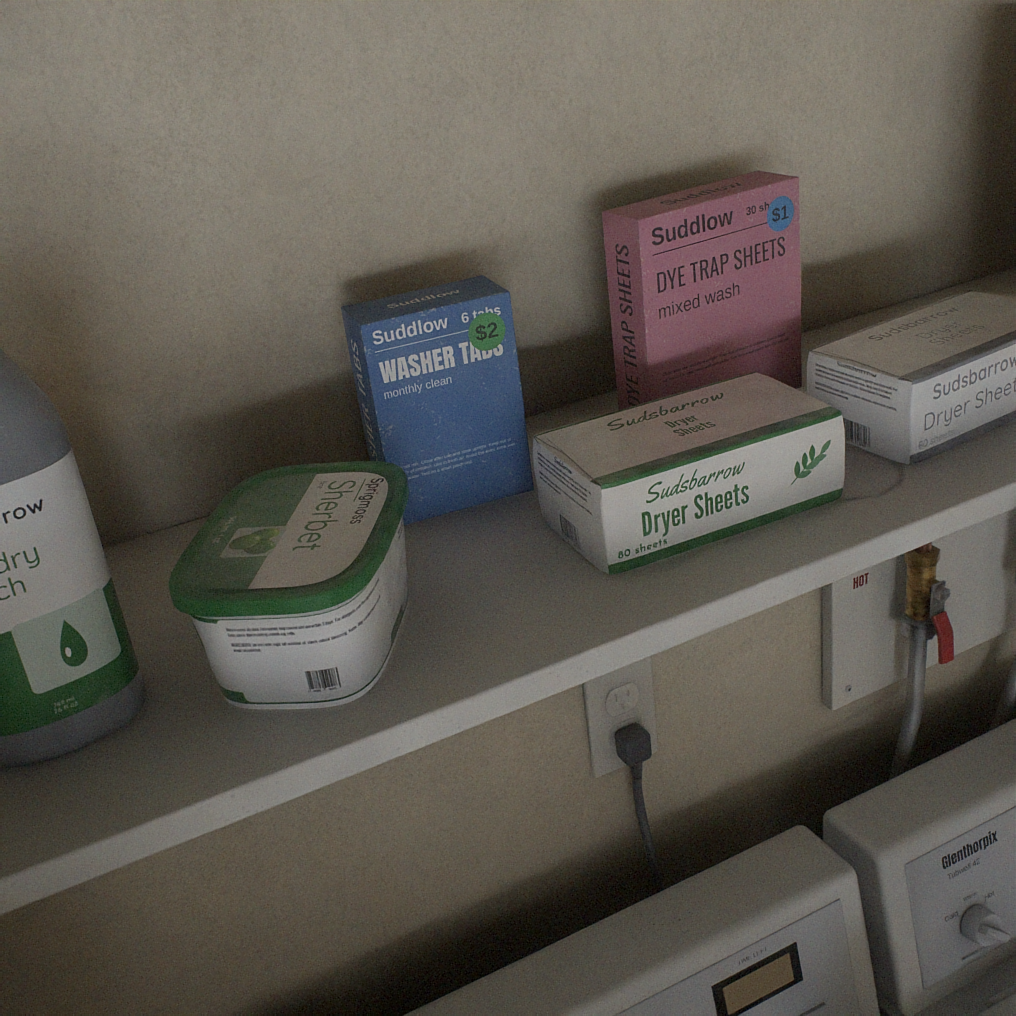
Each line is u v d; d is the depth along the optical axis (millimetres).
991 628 1262
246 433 839
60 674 588
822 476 733
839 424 723
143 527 830
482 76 823
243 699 619
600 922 1048
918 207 1036
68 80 712
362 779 990
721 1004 1020
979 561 1214
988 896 1132
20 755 595
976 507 729
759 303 866
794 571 680
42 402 559
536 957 1021
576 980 994
